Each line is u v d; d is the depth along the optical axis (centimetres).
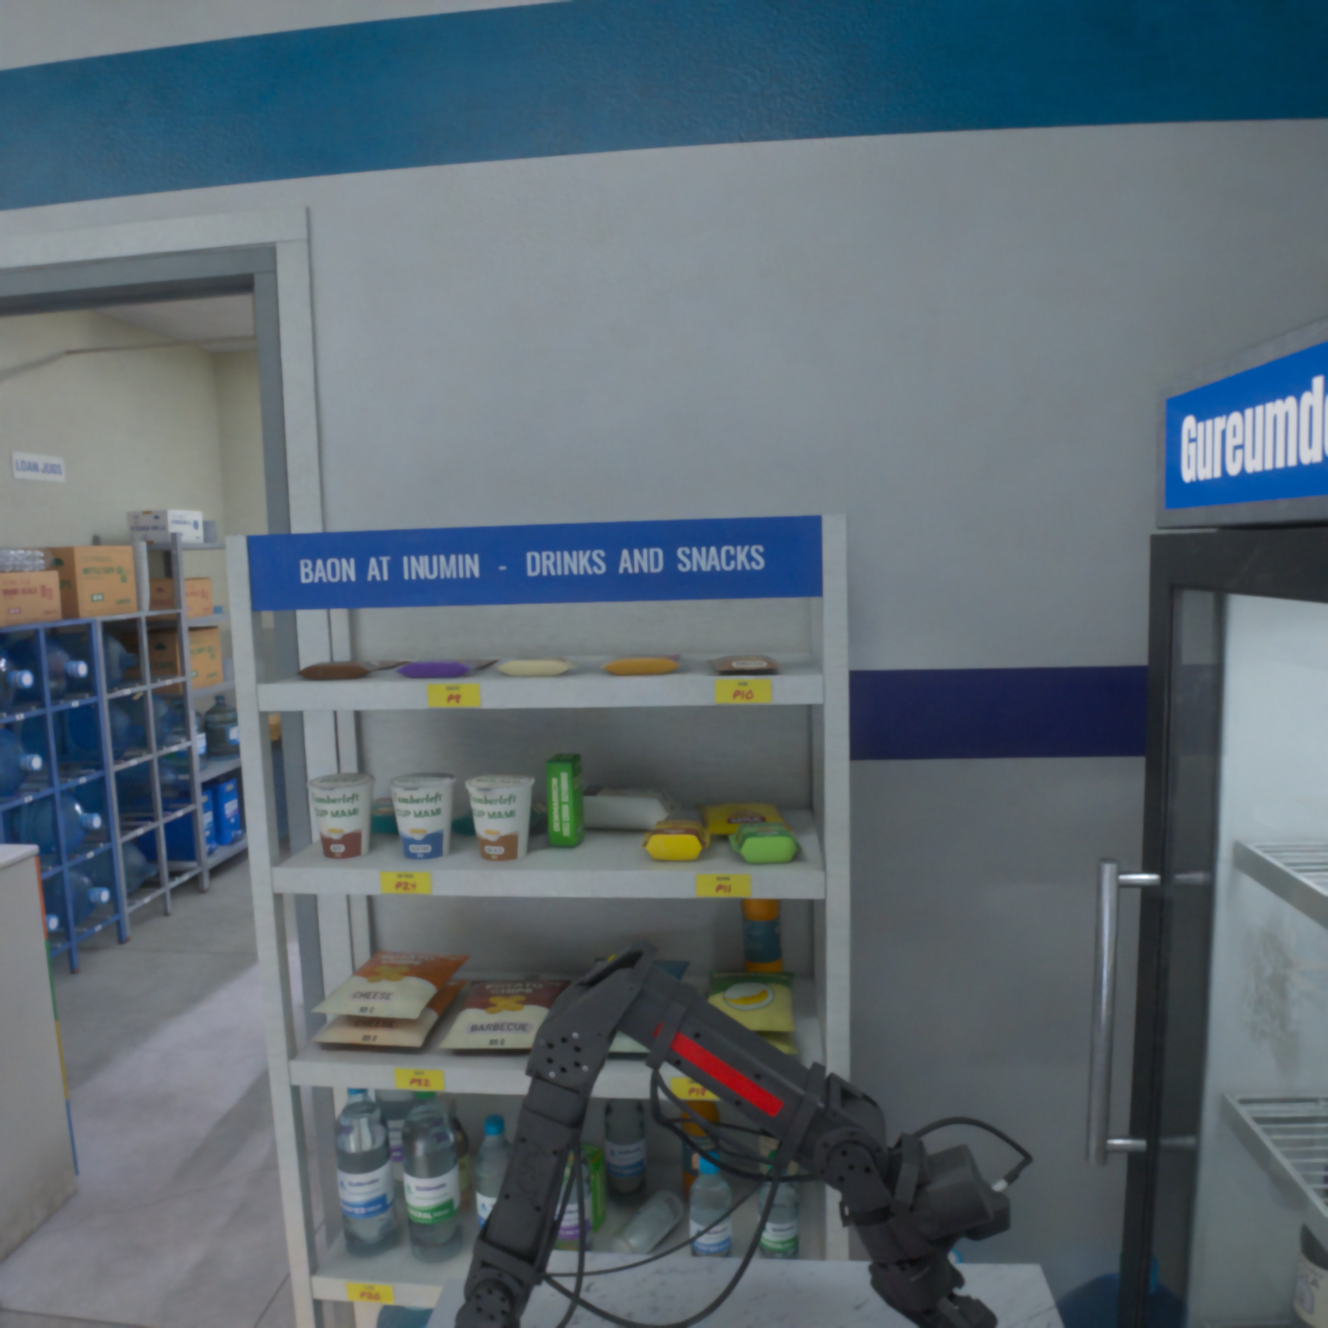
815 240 150.5
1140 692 153.0
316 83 155.5
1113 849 156.0
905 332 150.7
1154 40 142.3
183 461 544.0
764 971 153.0
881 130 147.7
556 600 125.0
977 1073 162.2
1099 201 145.7
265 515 584.0
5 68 160.3
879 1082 164.0
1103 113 144.3
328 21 154.2
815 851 134.7
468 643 160.1
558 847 140.1
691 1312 100.2
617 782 160.1
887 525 154.1
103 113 159.4
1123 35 142.7
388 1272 140.6
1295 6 139.6
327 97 155.6
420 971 146.1
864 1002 162.8
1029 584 152.9
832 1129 80.6
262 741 131.3
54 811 374.0
